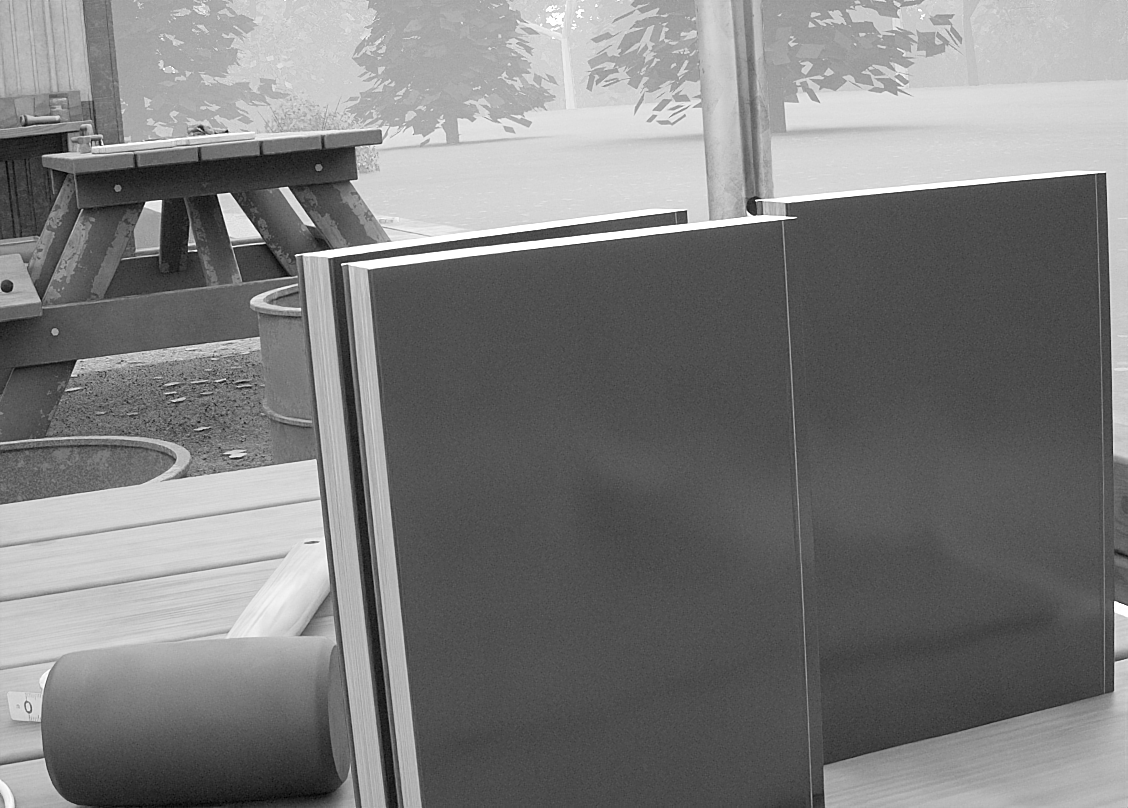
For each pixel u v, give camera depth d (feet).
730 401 1.733
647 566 1.716
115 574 3.244
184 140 13.466
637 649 1.723
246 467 13.023
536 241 1.691
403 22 112.341
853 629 2.076
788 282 1.745
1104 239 2.129
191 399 16.457
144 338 13.527
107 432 15.009
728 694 1.779
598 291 1.652
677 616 1.739
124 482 10.939
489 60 114.857
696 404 1.716
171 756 2.014
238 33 122.610
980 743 2.111
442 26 109.600
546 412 1.646
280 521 3.576
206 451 13.782
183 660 2.058
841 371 2.019
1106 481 2.183
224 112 123.482
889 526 2.075
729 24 3.865
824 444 2.023
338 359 1.725
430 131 113.272
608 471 1.682
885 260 2.020
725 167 3.934
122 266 17.542
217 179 13.546
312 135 12.994
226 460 13.320
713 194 3.975
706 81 3.927
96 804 2.086
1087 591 2.198
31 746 2.339
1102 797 1.916
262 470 4.101
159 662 2.057
